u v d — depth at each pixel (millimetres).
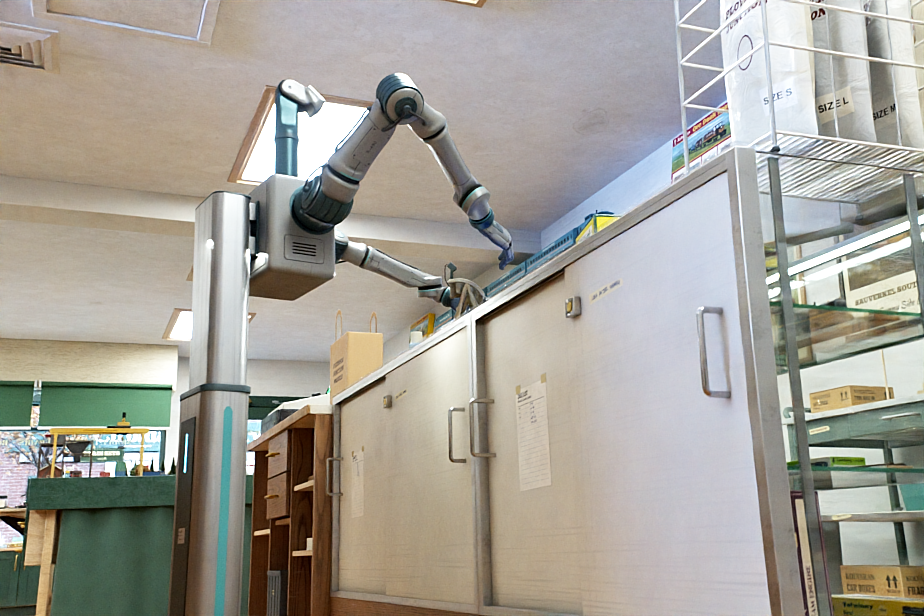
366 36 4413
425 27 4350
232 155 5672
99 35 4389
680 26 1709
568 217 6776
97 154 5634
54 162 5740
